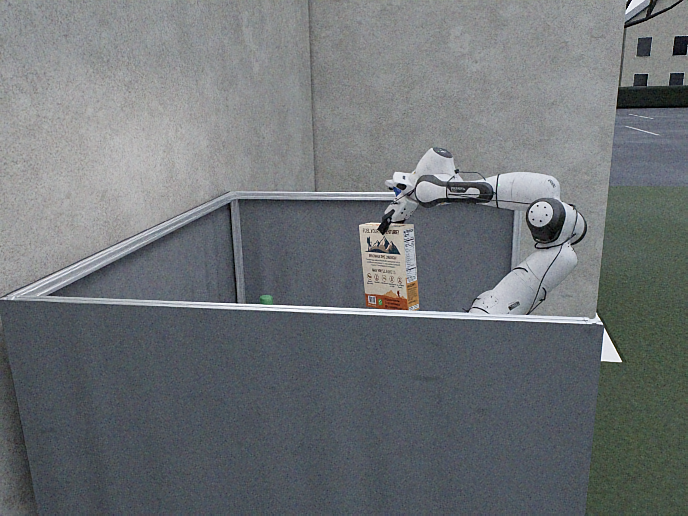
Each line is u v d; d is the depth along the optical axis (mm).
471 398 1181
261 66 3086
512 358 1148
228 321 1228
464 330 1146
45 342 1323
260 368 1244
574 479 1195
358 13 3849
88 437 1374
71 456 1399
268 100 3208
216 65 2553
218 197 2522
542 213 1584
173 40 2186
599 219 3898
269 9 3173
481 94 3834
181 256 2211
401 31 3827
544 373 1147
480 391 1174
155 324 1261
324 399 1237
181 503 1378
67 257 1653
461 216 2539
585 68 3675
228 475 1339
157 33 2075
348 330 1190
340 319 1186
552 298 4100
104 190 1808
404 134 3998
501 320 1138
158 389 1303
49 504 1450
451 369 1172
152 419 1326
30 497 1545
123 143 1898
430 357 1176
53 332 1313
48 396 1359
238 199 2680
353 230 2637
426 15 3772
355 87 3979
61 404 1363
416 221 2577
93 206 1759
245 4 2845
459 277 2612
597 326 1101
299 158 3817
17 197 1464
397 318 1165
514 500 1229
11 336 1332
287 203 2655
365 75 3945
